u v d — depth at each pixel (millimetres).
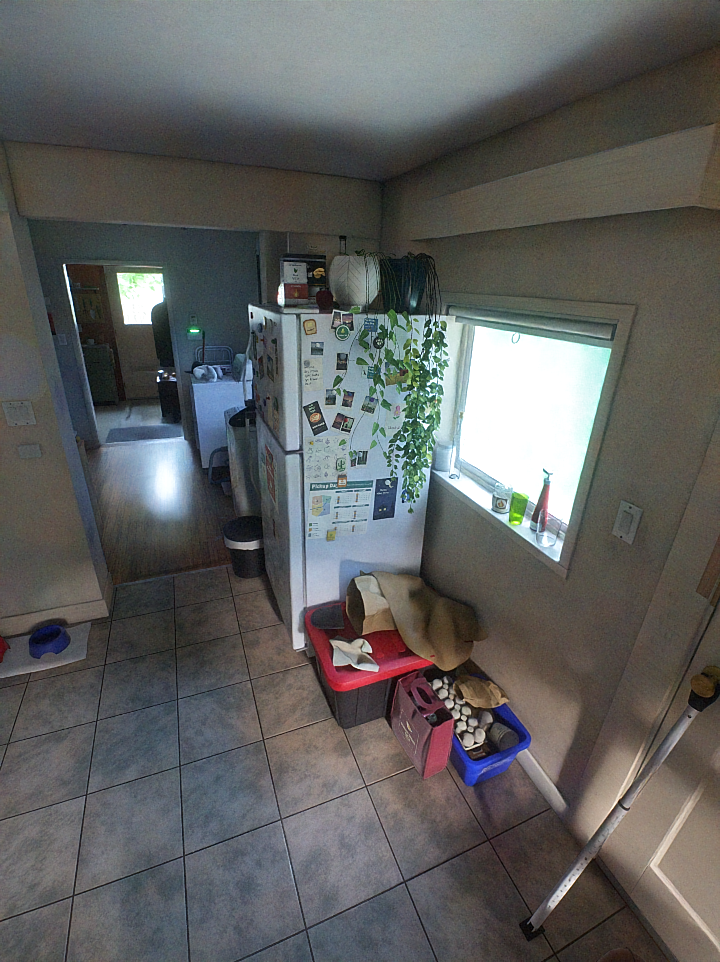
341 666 1851
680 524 1104
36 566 2318
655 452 1159
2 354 1912
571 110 1249
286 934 1318
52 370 2120
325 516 2007
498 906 1399
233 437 3016
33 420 2052
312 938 1312
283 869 1476
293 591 2104
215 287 4881
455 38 946
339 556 2127
